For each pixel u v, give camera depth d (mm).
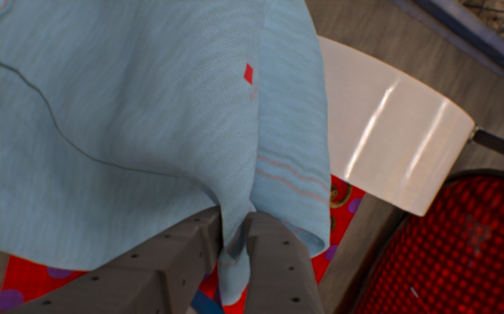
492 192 317
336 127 165
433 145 169
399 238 359
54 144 182
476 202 336
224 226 104
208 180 108
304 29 150
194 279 99
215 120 109
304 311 70
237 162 107
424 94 161
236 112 109
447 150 175
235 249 107
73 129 156
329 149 166
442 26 298
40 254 204
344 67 165
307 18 151
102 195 187
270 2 142
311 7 237
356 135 164
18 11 164
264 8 131
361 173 165
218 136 108
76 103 153
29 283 222
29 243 200
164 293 86
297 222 147
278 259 86
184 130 114
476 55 331
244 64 114
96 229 204
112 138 140
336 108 165
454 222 350
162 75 120
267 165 150
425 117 164
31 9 164
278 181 149
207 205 204
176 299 89
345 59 165
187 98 113
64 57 164
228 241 105
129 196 186
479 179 335
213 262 107
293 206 148
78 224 204
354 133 164
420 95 161
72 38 162
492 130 385
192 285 98
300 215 147
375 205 344
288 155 150
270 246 91
